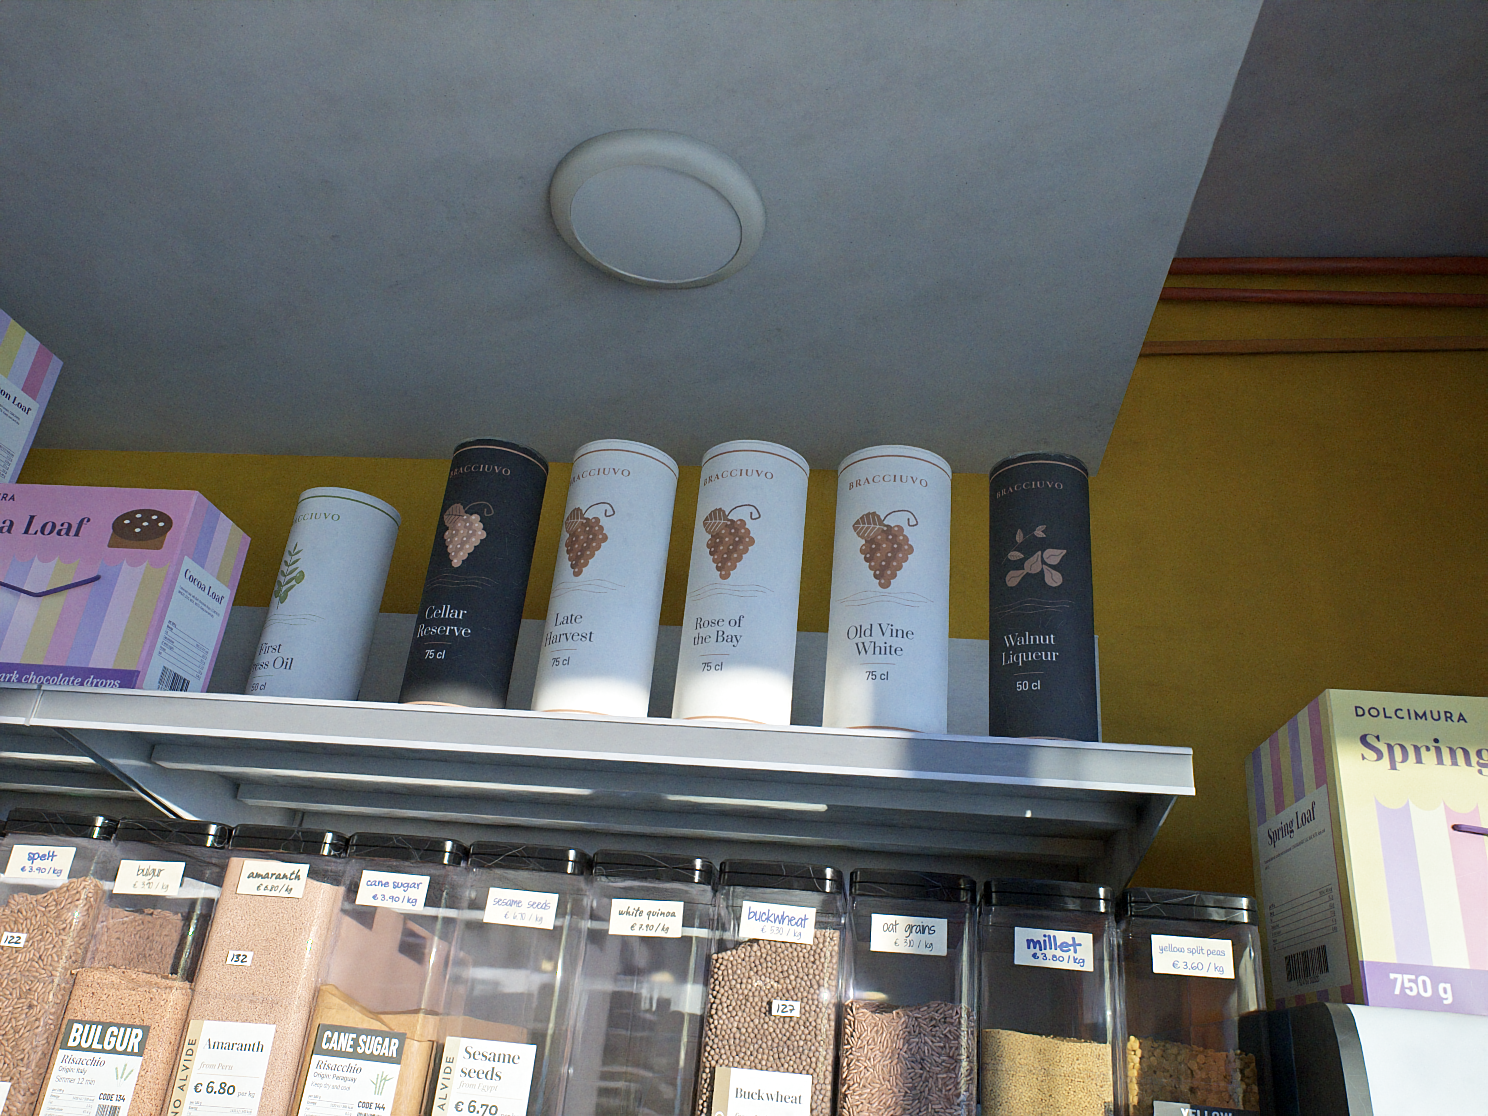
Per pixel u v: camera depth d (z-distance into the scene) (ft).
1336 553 5.046
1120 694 4.880
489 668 3.489
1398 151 5.002
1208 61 3.175
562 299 4.434
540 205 3.953
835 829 4.044
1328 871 2.822
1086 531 3.488
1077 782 2.948
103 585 3.698
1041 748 3.008
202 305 4.683
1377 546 5.040
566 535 3.637
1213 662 4.897
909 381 4.741
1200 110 3.332
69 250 4.422
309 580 4.116
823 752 3.063
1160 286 4.058
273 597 4.160
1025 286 4.122
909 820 3.910
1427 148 4.973
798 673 4.841
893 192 3.747
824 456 5.372
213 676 5.113
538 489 3.812
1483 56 4.528
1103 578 5.108
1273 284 5.666
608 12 3.200
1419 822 2.736
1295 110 4.849
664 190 3.716
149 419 5.618
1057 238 3.878
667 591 5.299
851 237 3.964
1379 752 2.815
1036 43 3.170
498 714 3.188
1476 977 2.589
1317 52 4.577
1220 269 5.603
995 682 3.339
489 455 3.732
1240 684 4.845
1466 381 5.334
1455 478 5.137
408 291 4.473
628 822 4.130
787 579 3.505
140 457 5.927
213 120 3.717
